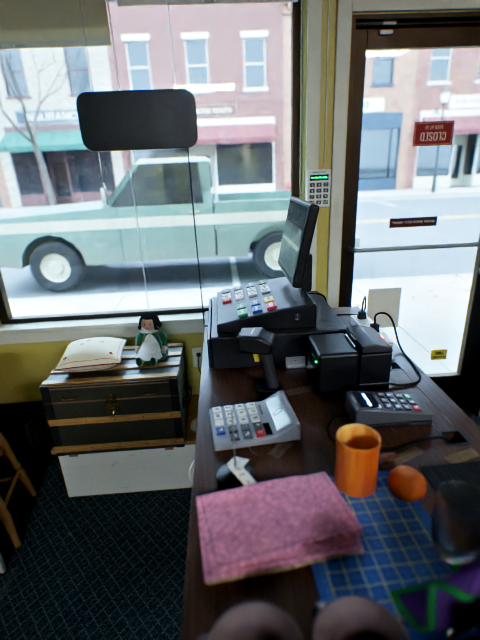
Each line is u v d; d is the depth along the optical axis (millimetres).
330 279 2150
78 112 1718
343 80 1819
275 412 952
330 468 816
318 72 1801
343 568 612
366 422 920
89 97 1700
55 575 1656
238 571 605
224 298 1406
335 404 1029
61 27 1733
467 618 479
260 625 482
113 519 1910
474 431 907
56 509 1980
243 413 965
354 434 779
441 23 1812
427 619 480
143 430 1849
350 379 1053
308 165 1939
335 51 1789
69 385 1747
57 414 1791
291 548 632
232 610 480
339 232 2063
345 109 1862
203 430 950
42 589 1603
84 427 1824
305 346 1216
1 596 1583
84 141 1758
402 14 1755
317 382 1058
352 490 737
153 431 1855
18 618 1502
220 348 1200
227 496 729
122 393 1774
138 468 2015
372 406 920
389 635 463
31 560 1725
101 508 1975
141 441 1862
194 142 1787
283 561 618
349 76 1827
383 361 1040
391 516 698
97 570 1670
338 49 1774
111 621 1479
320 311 1364
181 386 1923
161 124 1754
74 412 1793
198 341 2245
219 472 804
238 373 1202
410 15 1758
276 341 1204
